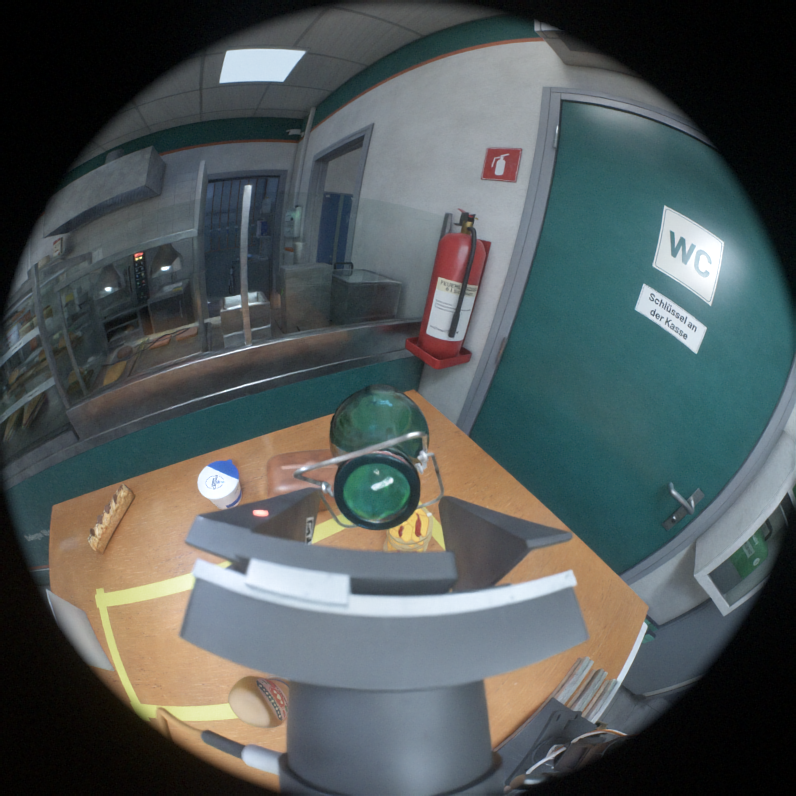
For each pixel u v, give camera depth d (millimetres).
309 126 1378
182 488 416
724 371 247
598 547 653
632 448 536
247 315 605
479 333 907
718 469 276
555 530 67
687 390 363
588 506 685
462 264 688
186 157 1020
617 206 359
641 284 406
